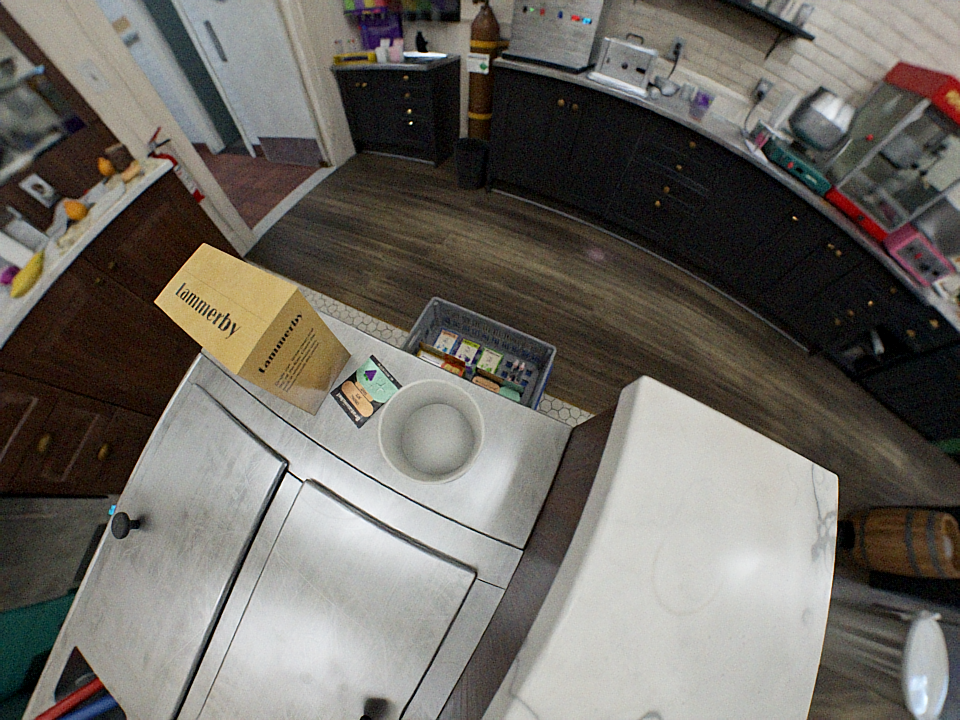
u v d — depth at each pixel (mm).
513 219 1750
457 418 307
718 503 162
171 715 131
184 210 759
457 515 296
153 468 256
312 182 1878
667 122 967
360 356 363
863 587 834
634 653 121
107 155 521
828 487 164
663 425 185
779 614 123
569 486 259
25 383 376
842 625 637
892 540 688
